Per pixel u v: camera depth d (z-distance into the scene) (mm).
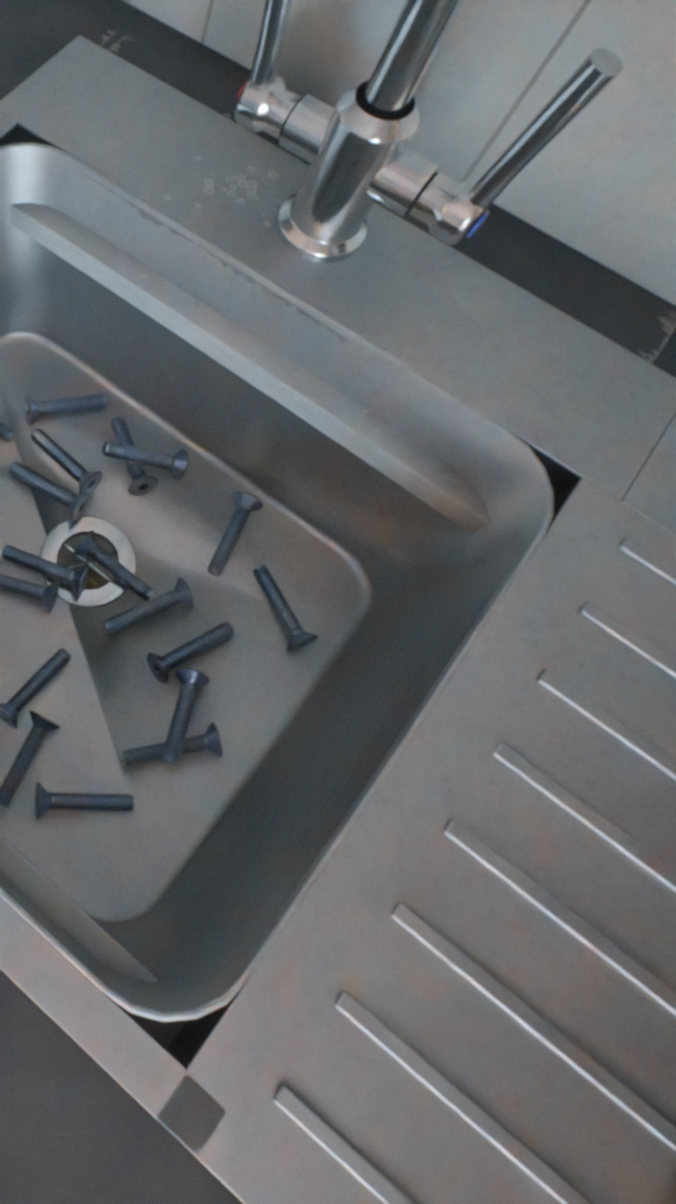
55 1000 297
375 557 519
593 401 387
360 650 480
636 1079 283
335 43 431
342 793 344
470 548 423
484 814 318
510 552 376
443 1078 282
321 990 296
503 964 298
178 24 489
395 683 385
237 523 537
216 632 512
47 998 297
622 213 395
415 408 410
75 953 309
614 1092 279
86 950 340
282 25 357
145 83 472
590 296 412
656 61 339
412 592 469
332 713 439
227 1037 291
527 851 312
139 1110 285
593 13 343
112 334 548
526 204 425
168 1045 326
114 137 456
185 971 339
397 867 311
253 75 382
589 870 309
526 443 383
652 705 332
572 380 391
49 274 545
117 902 466
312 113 376
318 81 454
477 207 354
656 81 345
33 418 569
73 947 319
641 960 297
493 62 385
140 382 567
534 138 316
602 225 406
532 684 337
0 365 603
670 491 368
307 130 379
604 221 404
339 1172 275
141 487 555
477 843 311
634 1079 283
